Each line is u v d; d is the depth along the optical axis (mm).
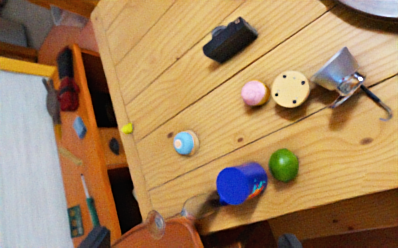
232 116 634
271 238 1335
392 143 428
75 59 1343
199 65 708
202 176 691
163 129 796
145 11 871
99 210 1146
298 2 535
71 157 1302
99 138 1219
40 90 1572
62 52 1336
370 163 447
